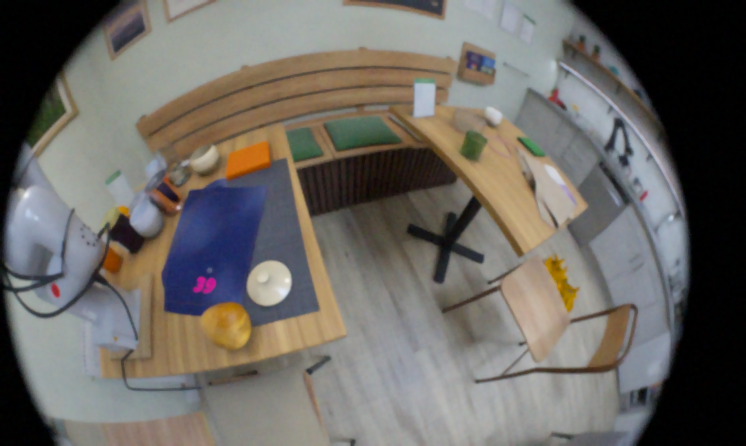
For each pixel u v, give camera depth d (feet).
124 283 1.131
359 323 3.393
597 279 3.383
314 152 3.011
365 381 2.964
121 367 0.818
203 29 1.241
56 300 0.233
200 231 1.289
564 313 1.826
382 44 2.471
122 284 1.126
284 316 1.055
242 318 0.911
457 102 3.989
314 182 3.543
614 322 0.894
